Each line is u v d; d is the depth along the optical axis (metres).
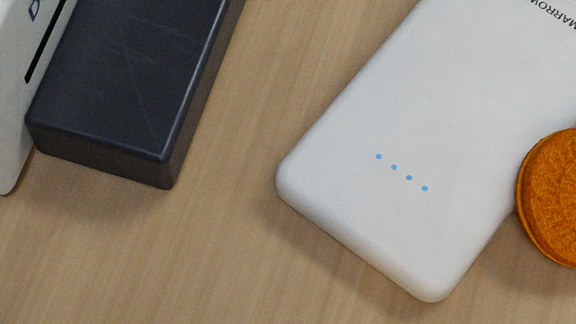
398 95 0.449
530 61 0.452
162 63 0.444
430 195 0.431
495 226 0.427
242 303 0.433
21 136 0.442
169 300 0.434
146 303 0.434
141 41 0.449
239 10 0.476
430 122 0.443
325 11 0.485
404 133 0.442
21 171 0.460
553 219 0.417
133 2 0.456
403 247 0.422
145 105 0.437
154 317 0.432
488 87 0.448
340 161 0.438
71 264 0.442
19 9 0.408
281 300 0.432
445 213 0.427
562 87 0.447
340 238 0.433
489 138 0.439
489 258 0.435
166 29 0.450
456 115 0.444
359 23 0.482
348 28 0.481
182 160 0.450
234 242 0.443
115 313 0.433
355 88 0.451
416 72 0.453
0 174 0.435
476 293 0.430
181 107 0.436
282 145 0.459
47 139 0.444
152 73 0.442
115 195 0.454
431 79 0.451
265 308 0.431
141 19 0.453
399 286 0.432
